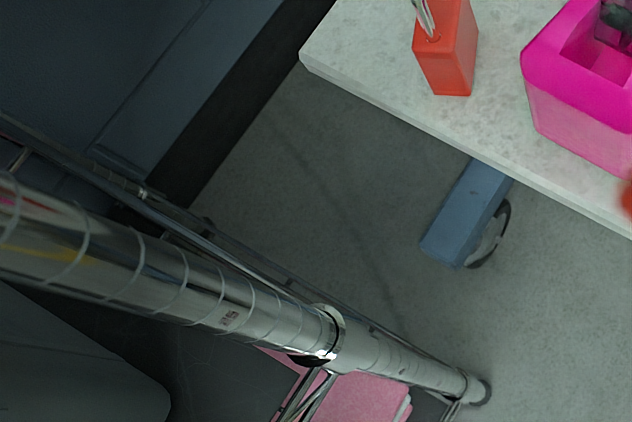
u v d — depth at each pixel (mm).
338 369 407
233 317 286
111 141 834
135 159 879
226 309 278
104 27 757
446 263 799
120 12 766
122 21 773
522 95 357
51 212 189
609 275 955
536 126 342
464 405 907
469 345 931
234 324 290
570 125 315
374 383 726
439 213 800
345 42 369
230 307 281
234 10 914
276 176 1012
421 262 967
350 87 367
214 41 907
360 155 1019
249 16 943
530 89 304
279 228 988
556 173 343
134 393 345
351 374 729
